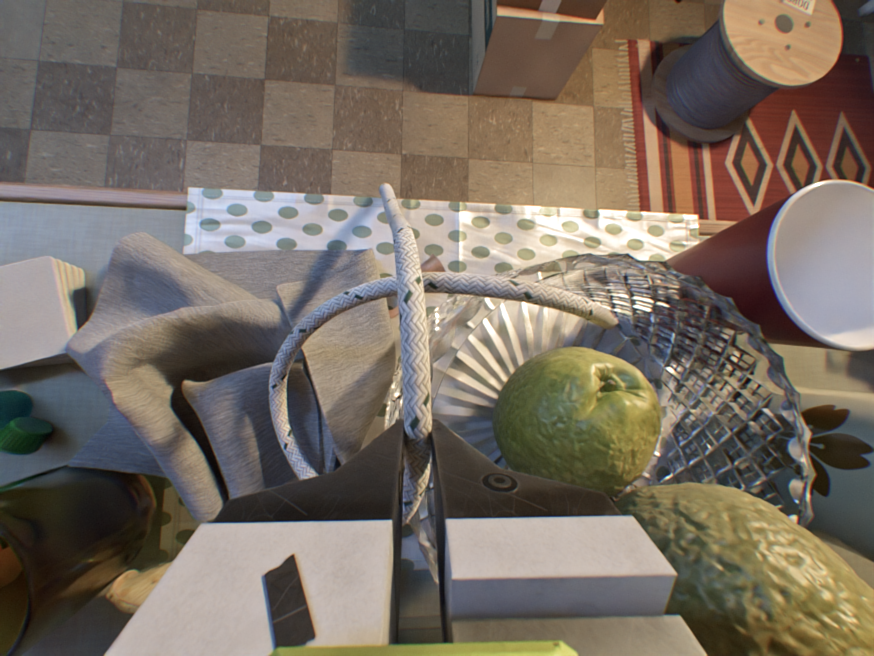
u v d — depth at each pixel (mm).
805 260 202
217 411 186
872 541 161
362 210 244
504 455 178
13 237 223
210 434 188
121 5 1009
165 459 175
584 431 142
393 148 1046
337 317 212
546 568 52
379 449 95
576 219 258
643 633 52
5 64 966
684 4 1182
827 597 96
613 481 146
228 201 236
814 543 110
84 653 207
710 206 1119
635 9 1163
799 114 1179
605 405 143
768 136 1161
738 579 103
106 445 198
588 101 1118
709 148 1137
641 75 1138
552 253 254
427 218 247
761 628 96
